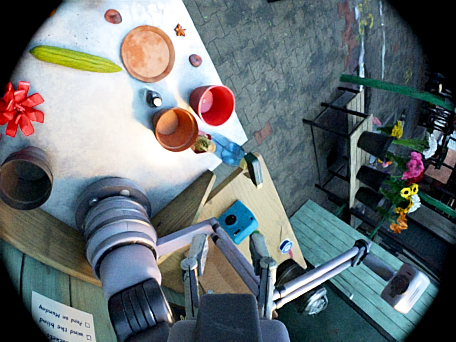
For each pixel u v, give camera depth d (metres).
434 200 2.213
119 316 0.306
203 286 0.679
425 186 7.366
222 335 0.064
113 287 0.361
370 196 2.337
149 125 0.554
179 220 0.630
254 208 0.913
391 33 2.452
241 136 0.742
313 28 1.739
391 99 3.260
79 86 0.426
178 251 0.775
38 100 0.379
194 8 1.194
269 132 2.028
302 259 1.546
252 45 1.517
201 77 0.570
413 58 3.169
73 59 0.370
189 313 0.110
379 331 1.254
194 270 0.139
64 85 0.409
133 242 0.425
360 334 1.297
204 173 0.720
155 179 0.635
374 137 1.756
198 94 0.517
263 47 1.573
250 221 0.736
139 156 0.577
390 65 2.773
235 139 0.734
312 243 2.650
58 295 0.374
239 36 1.432
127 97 0.493
